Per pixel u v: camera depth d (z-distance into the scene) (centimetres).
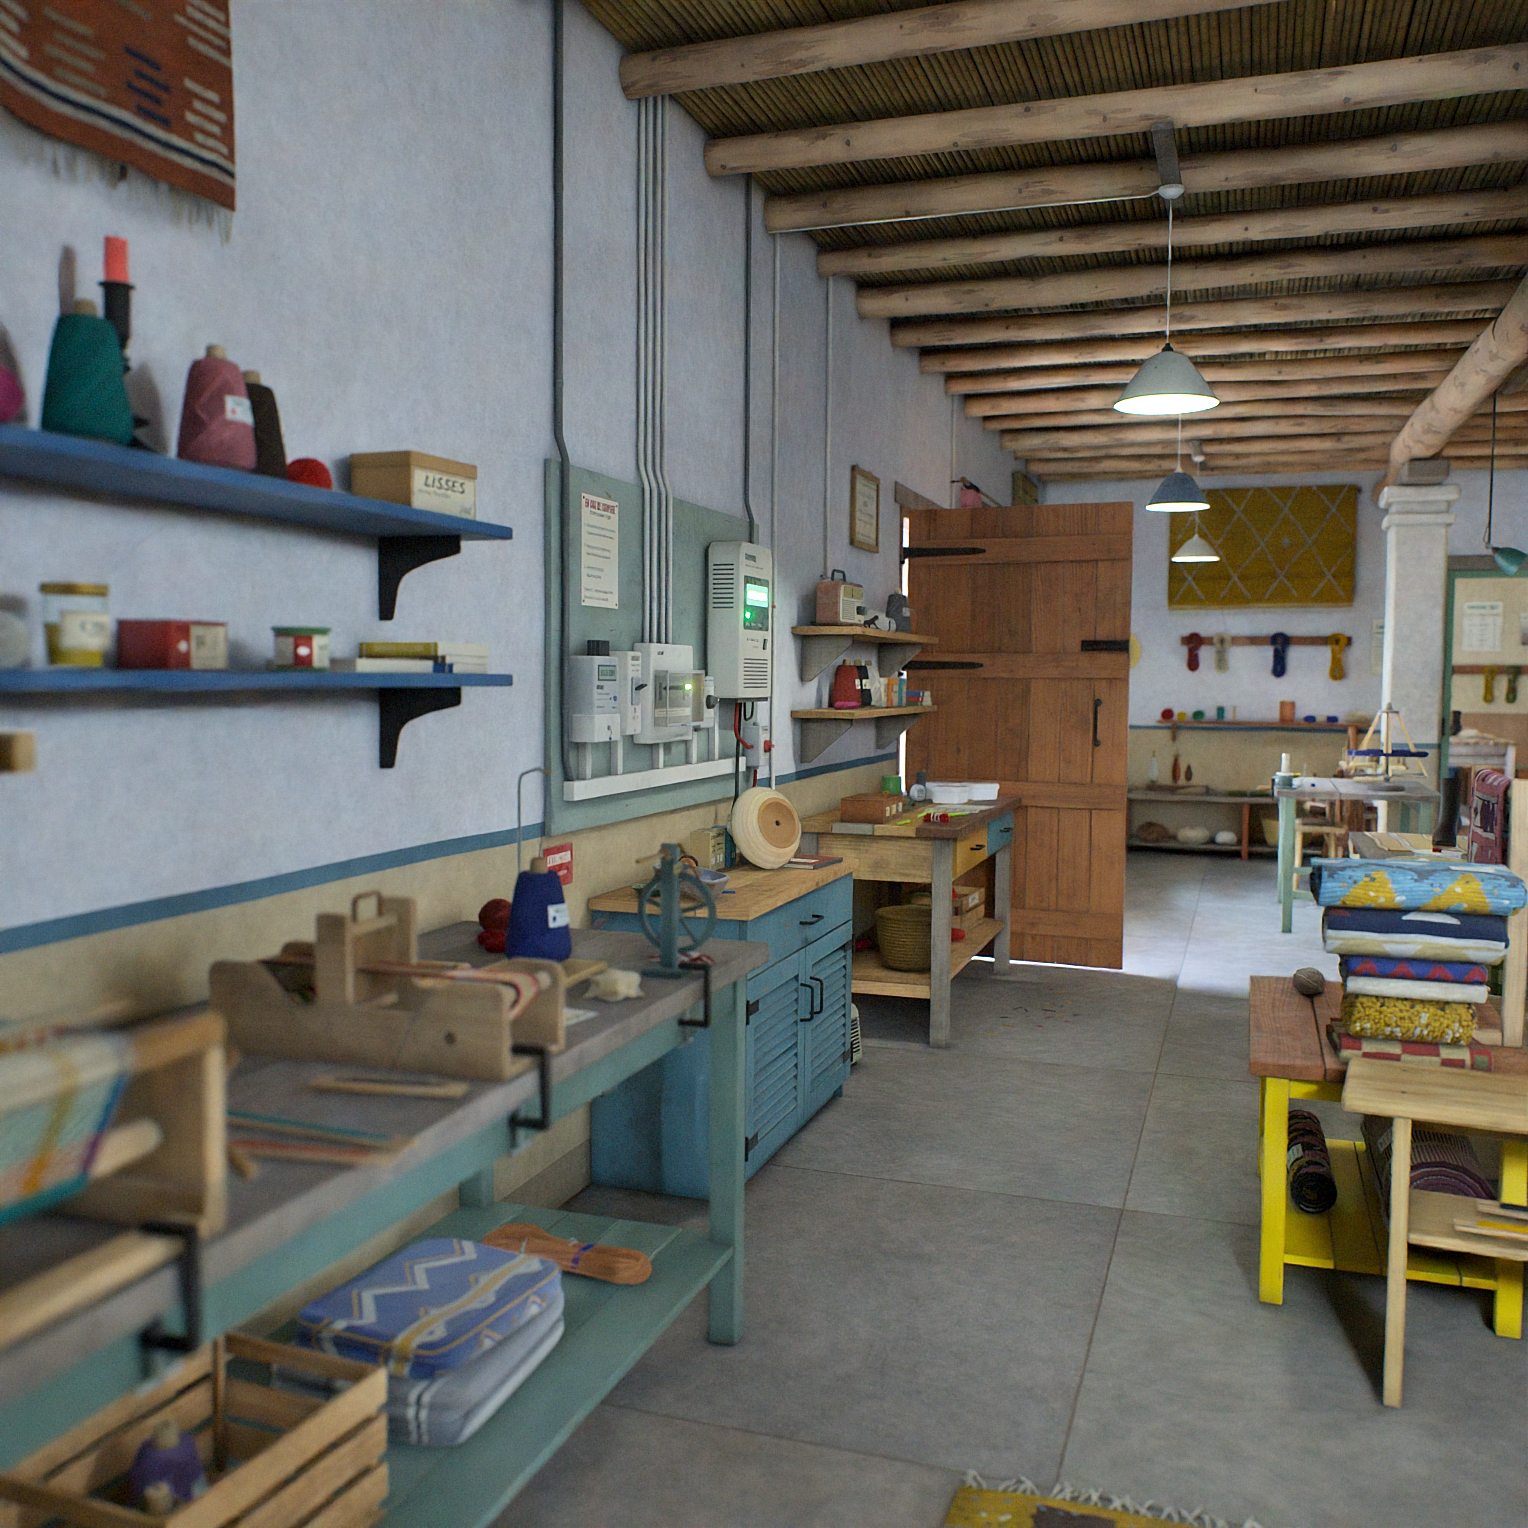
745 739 460.8
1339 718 1050.7
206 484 196.6
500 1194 321.9
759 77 356.8
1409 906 286.9
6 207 188.1
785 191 473.0
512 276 315.6
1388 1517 222.9
